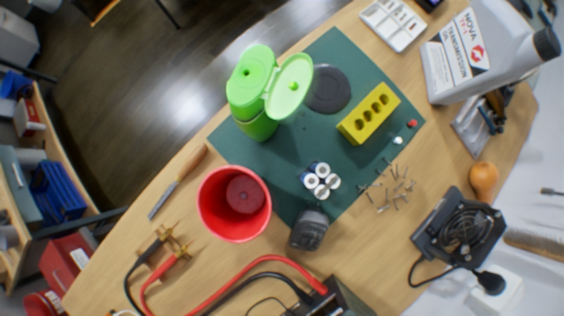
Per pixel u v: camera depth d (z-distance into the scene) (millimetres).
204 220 277
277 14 1258
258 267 366
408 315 350
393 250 367
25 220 497
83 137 1226
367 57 379
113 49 1251
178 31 1254
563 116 283
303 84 167
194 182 372
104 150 1223
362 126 355
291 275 366
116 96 1237
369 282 365
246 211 362
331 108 369
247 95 176
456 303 283
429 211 370
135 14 1262
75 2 978
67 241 576
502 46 182
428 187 372
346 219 370
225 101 1235
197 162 360
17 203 497
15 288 491
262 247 368
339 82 370
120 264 364
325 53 379
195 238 368
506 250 268
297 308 338
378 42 382
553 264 164
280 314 362
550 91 360
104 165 1220
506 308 181
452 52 285
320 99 368
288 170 371
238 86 176
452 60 289
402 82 379
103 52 1250
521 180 333
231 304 363
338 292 299
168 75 1242
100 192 1212
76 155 1221
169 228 347
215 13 1258
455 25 263
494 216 247
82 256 596
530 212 266
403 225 369
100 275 363
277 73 178
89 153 1222
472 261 232
